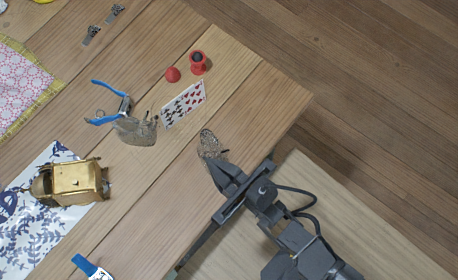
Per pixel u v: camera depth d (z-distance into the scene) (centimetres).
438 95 215.3
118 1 142.1
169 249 121.0
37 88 133.0
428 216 199.5
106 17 140.5
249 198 96.8
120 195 125.1
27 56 136.5
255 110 132.1
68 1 142.0
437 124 211.3
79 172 118.9
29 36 138.6
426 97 215.0
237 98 133.1
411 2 229.1
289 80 134.8
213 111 132.0
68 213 123.6
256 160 127.9
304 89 134.0
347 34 224.3
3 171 127.0
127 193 125.3
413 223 198.6
